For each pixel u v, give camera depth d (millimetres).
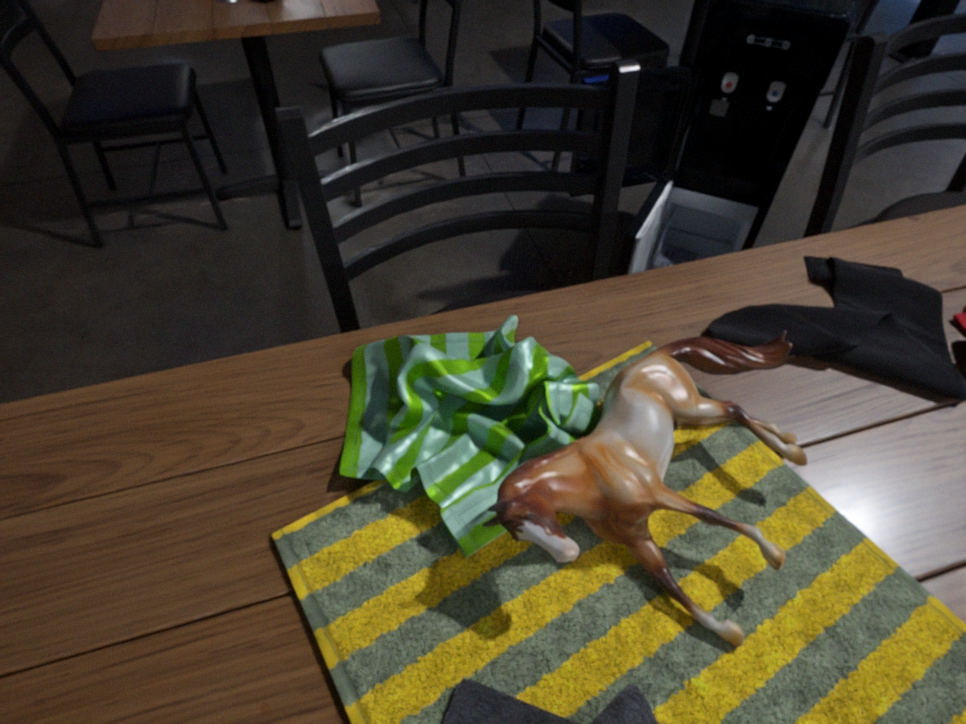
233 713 310
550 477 345
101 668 324
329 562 359
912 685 317
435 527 374
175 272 2107
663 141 1576
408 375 417
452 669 320
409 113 804
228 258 2158
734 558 362
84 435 421
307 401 442
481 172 2538
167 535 373
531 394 442
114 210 2343
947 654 327
